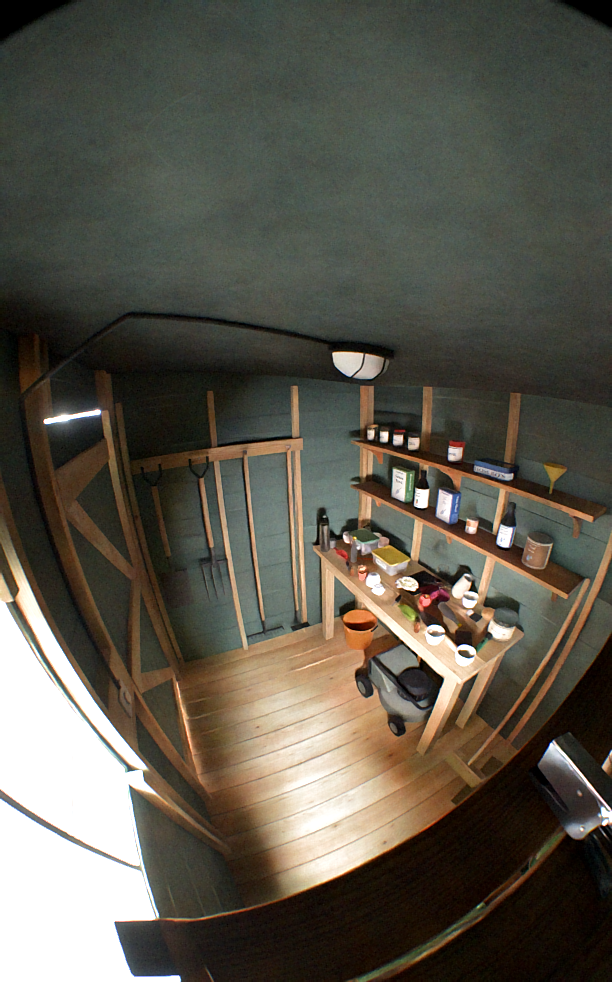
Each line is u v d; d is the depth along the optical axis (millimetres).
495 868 105
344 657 2357
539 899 67
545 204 117
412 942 65
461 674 1156
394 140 100
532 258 199
